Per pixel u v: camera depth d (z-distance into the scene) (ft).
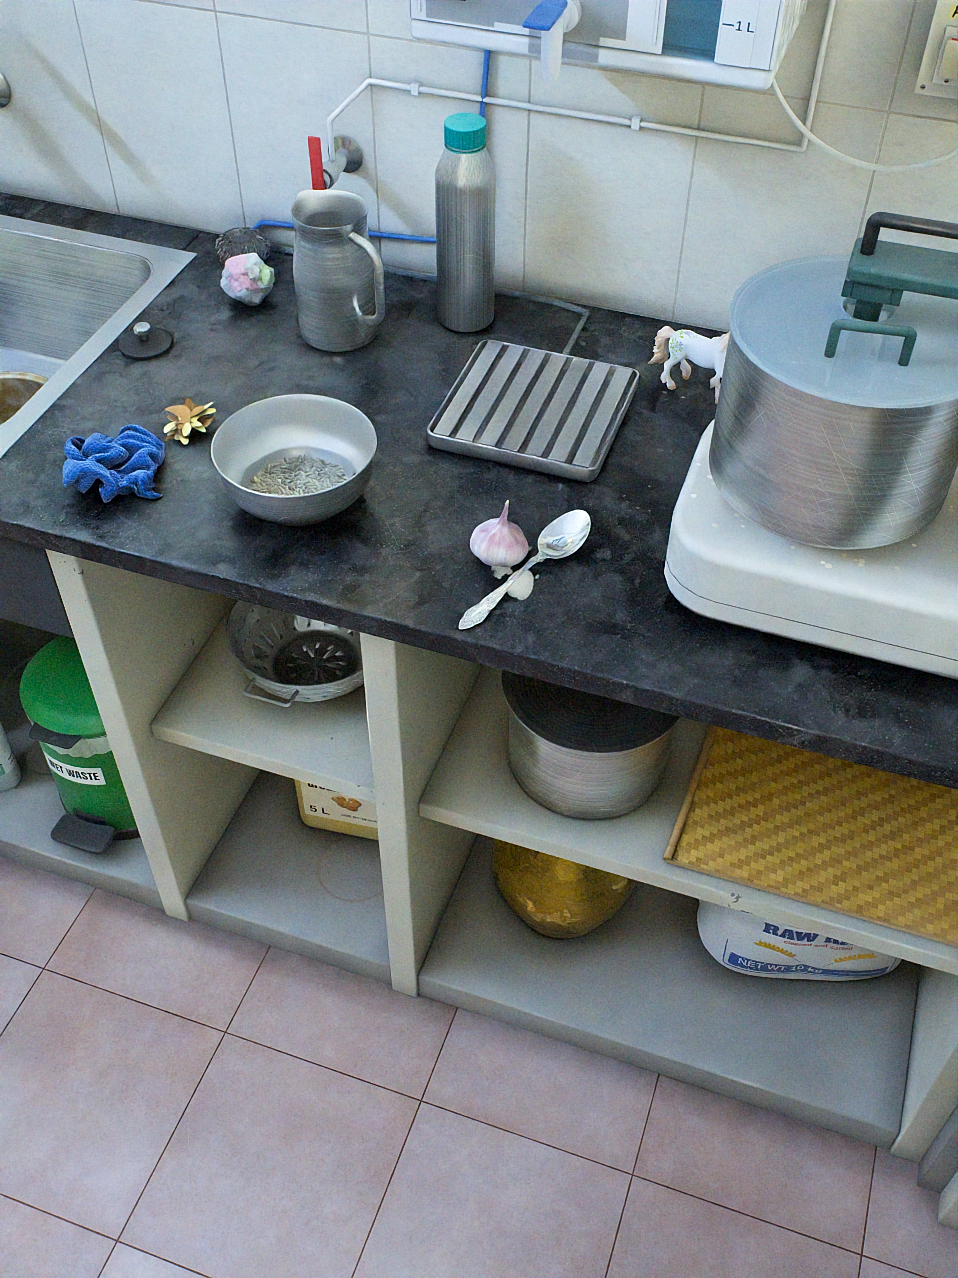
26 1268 5.342
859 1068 5.751
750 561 3.847
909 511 3.680
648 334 5.247
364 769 5.342
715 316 5.228
